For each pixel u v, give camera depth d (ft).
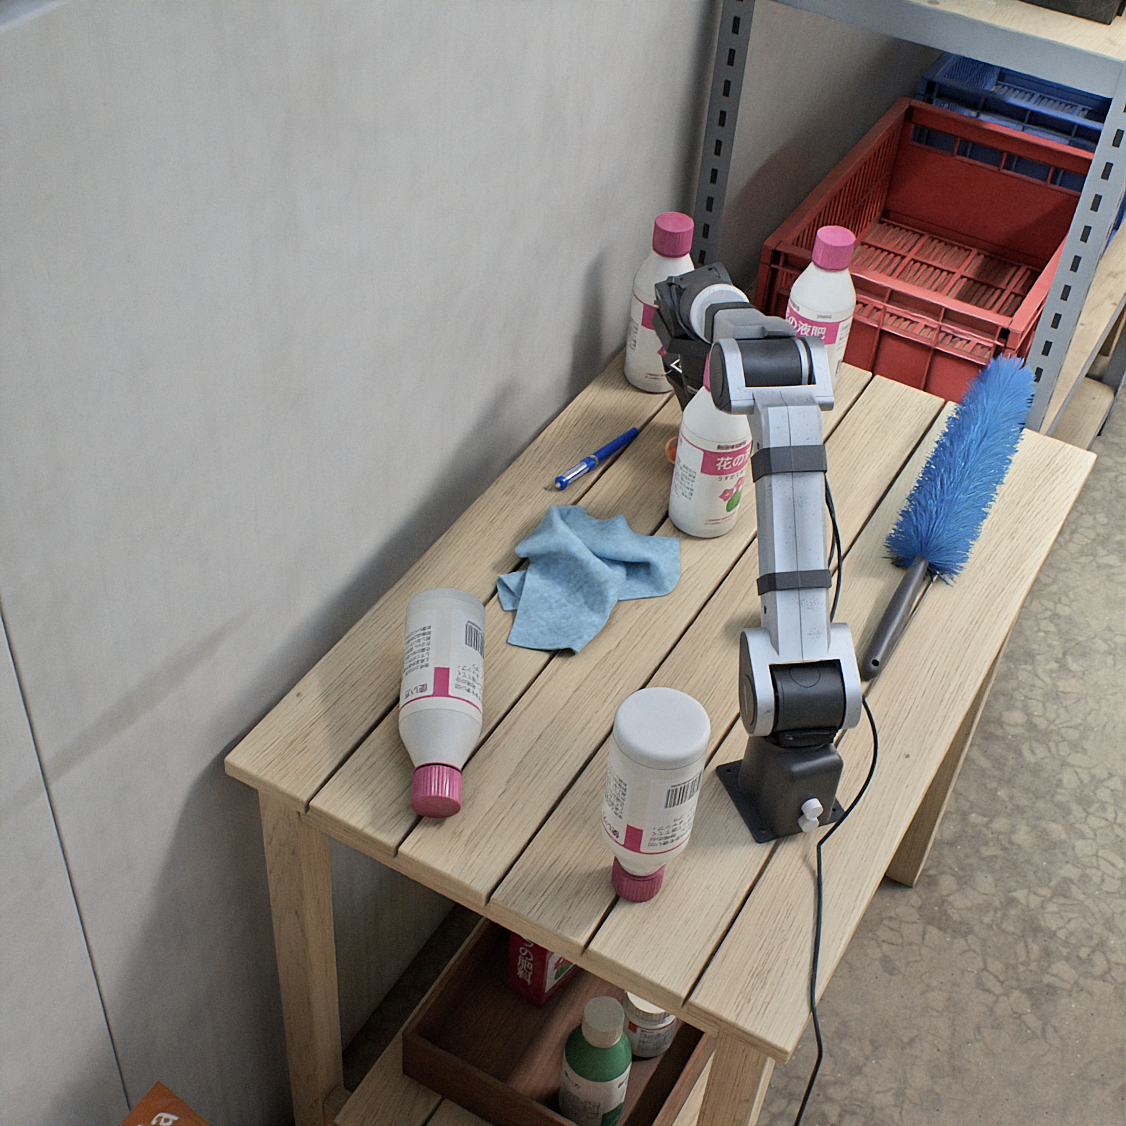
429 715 4.474
